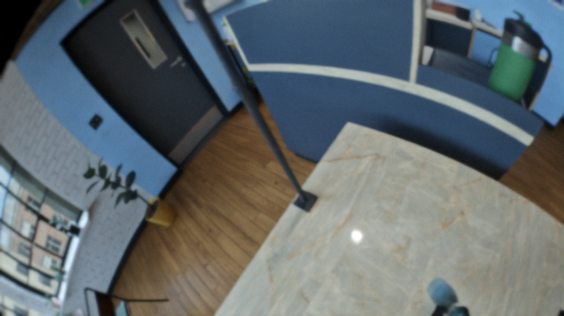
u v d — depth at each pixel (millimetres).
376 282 446
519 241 352
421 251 450
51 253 739
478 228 423
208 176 1907
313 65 728
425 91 534
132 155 1456
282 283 503
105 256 1406
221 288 1297
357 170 616
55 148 664
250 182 1711
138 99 1365
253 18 618
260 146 1907
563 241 256
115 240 1509
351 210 557
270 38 694
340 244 518
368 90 688
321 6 459
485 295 333
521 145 384
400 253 464
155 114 1608
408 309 390
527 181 1006
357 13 428
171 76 1550
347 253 502
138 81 1270
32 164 438
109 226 1413
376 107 739
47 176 635
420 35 393
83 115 841
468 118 492
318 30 557
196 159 2120
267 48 759
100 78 898
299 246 544
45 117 464
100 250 1337
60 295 735
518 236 359
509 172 1107
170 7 988
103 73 901
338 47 586
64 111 640
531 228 347
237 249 1425
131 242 1703
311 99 934
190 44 1416
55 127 606
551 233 298
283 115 1216
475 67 516
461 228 441
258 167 1774
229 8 1470
